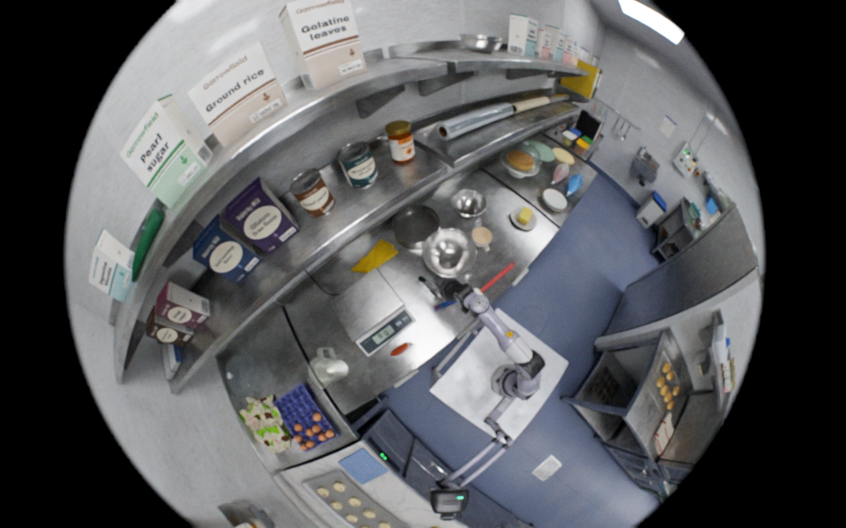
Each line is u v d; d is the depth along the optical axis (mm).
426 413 1358
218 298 482
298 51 210
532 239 992
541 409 1217
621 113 1337
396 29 359
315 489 461
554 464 875
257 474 376
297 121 255
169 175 172
